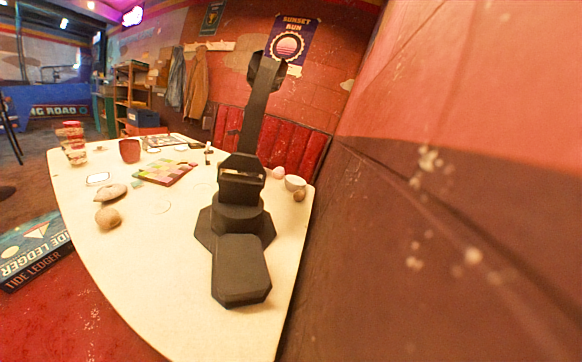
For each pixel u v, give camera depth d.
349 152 0.302
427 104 0.073
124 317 0.070
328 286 0.128
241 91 1.090
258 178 0.286
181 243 0.209
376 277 0.071
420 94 0.083
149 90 1.212
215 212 0.236
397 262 0.061
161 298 0.116
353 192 0.186
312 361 0.069
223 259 0.180
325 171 0.686
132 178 0.272
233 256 0.192
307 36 0.807
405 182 0.082
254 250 0.219
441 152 0.055
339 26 0.725
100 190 0.161
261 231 0.320
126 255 0.130
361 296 0.074
